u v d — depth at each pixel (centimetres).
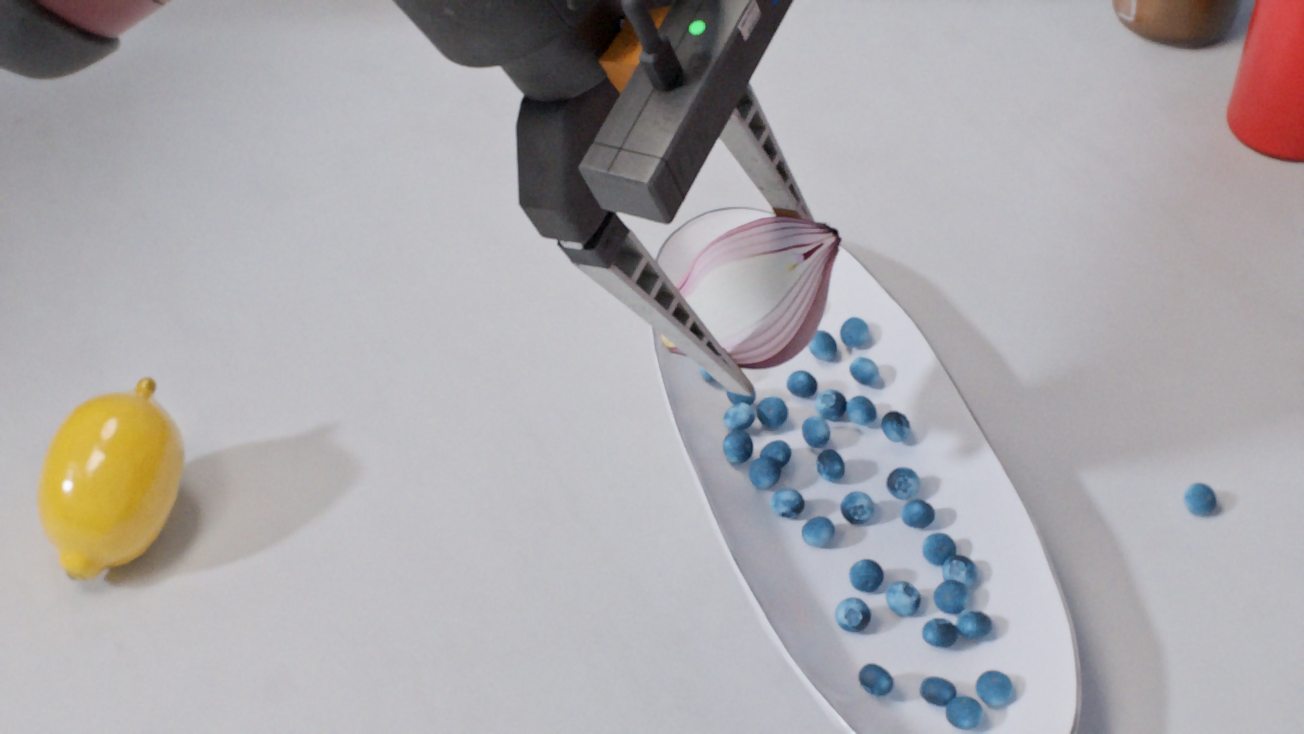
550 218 72.8
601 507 93.2
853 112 116.2
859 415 94.5
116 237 107.2
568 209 72.2
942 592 86.5
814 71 119.1
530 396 98.6
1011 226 108.7
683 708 84.9
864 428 95.6
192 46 120.3
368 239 107.3
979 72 119.2
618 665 86.5
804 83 118.2
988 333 102.3
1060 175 112.0
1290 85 109.6
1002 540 88.7
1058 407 98.4
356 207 109.2
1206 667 86.8
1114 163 112.9
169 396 98.3
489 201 109.8
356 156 112.6
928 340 96.6
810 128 115.0
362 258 106.1
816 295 82.6
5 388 98.6
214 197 109.7
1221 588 90.1
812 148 113.6
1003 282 105.3
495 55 67.7
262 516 92.6
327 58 119.5
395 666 86.3
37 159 112.1
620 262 76.9
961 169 112.3
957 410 93.9
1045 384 99.6
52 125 114.4
